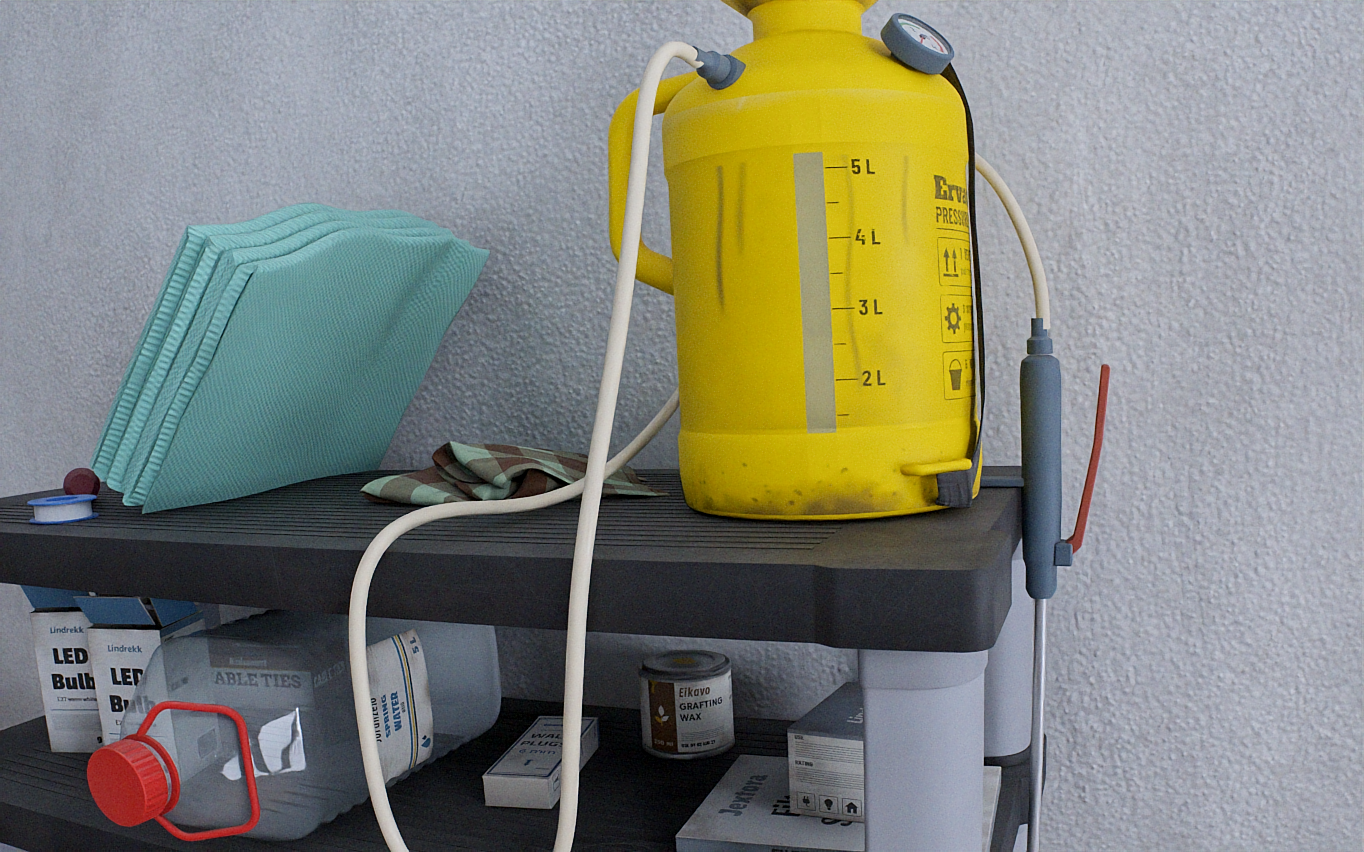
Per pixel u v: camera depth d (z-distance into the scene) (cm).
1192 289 83.0
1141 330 84.9
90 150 122.5
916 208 62.0
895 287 61.7
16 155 129.0
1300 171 79.1
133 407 77.0
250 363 77.7
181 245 73.2
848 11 66.3
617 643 104.1
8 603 136.8
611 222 74.0
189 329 74.2
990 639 49.6
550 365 103.5
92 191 122.8
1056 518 72.6
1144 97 82.7
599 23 98.1
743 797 74.1
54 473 130.2
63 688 88.1
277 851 70.2
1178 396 84.5
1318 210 78.8
